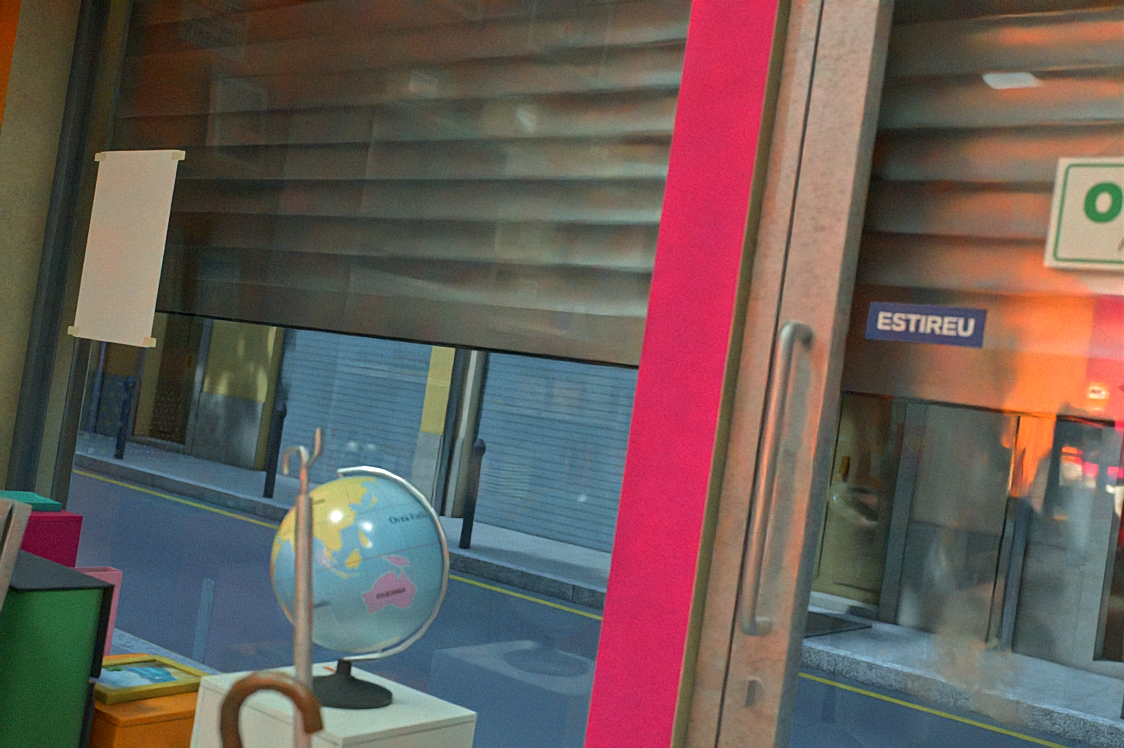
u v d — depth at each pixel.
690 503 1.482
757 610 1.444
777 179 1.490
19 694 1.705
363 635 1.610
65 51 2.735
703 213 1.515
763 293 1.485
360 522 1.599
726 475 1.490
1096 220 1.251
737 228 1.483
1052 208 1.280
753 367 1.483
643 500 1.524
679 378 1.511
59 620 1.742
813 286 1.445
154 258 2.501
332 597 1.579
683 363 1.510
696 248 1.516
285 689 1.028
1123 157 1.242
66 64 2.740
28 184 2.699
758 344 1.482
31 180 2.703
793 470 1.435
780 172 1.489
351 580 1.576
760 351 1.479
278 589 1.630
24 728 1.716
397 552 1.600
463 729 1.687
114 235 2.601
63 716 1.763
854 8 1.451
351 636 1.609
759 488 1.393
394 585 1.594
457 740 1.679
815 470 1.427
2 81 2.657
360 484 1.657
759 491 1.393
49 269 2.713
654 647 1.491
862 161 1.442
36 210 2.720
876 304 1.413
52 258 2.715
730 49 1.517
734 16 1.518
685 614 1.470
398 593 1.600
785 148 1.488
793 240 1.468
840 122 1.447
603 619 1.542
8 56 2.653
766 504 1.391
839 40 1.459
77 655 1.771
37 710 1.729
